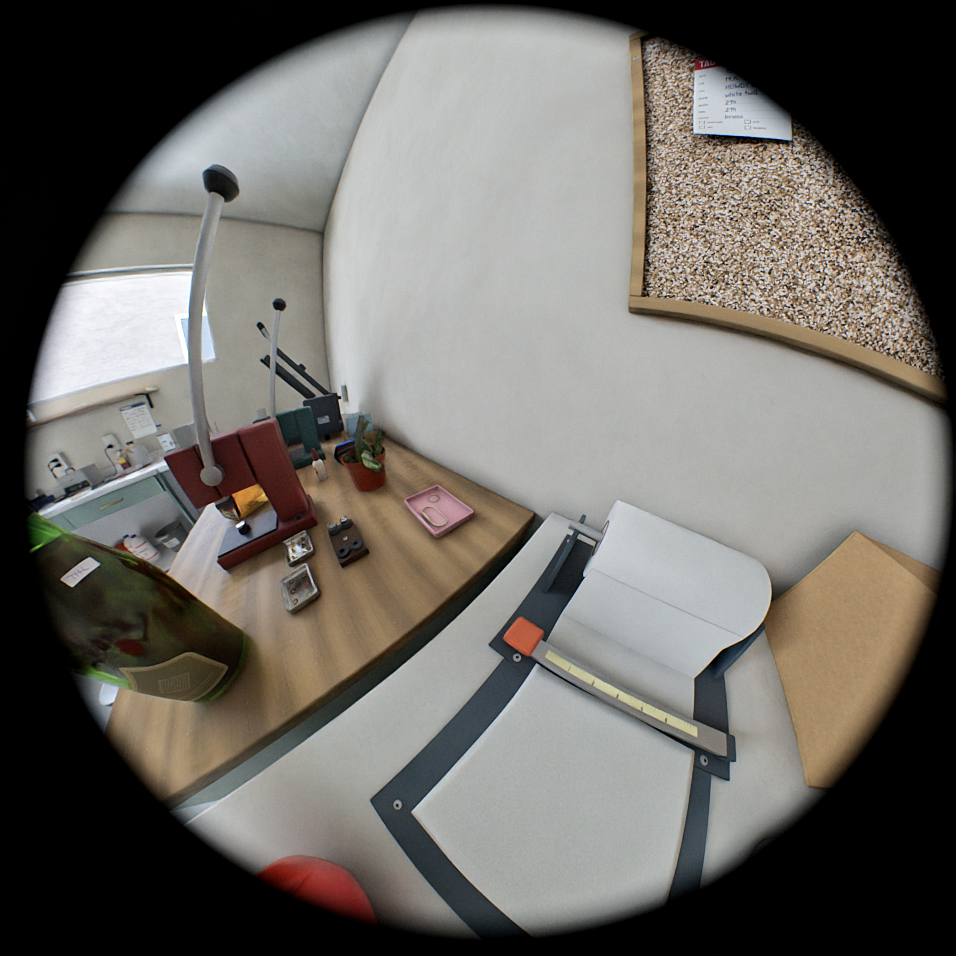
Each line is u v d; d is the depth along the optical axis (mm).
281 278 716
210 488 123
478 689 104
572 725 73
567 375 237
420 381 458
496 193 148
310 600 156
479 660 129
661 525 132
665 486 196
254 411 993
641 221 83
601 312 172
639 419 196
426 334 382
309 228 622
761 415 93
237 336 667
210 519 203
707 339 109
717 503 150
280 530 216
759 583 63
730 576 79
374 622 160
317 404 592
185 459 90
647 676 93
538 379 267
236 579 137
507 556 369
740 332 82
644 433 197
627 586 128
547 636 146
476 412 373
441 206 204
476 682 111
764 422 92
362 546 241
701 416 142
